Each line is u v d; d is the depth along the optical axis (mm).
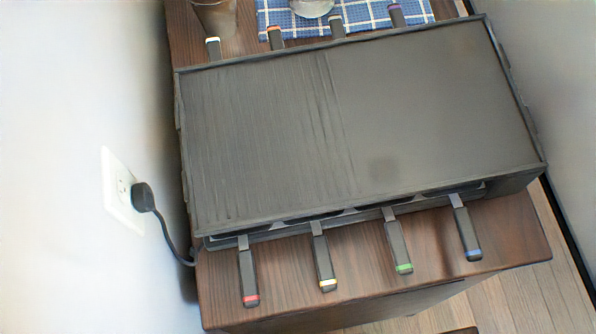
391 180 612
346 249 694
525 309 1519
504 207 711
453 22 688
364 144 630
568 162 766
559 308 1518
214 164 626
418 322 1514
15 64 356
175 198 811
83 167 446
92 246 432
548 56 759
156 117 784
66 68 450
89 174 457
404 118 642
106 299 440
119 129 576
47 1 436
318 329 1164
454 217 643
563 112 751
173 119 926
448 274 678
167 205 744
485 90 654
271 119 645
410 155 623
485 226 701
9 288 296
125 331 472
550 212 1629
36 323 318
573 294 1532
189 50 825
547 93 782
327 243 633
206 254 697
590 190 727
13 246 308
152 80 807
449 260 685
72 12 494
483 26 692
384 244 696
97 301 420
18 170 332
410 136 633
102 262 448
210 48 745
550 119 789
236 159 628
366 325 1515
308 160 624
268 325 828
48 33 425
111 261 470
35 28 401
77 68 478
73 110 448
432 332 1502
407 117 643
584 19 663
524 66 831
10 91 341
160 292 617
